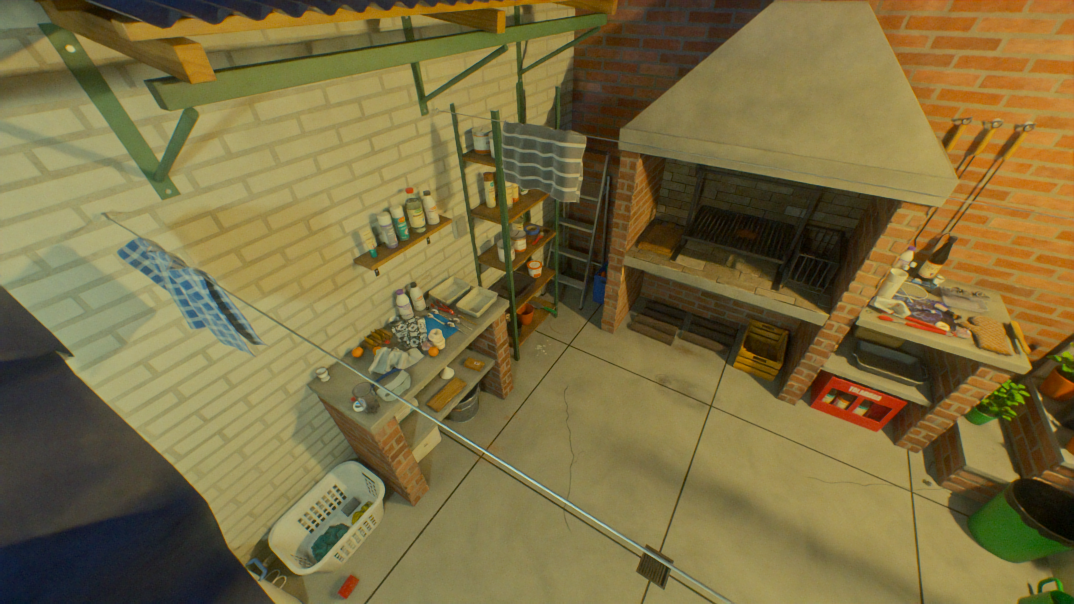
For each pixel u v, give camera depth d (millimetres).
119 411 1244
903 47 1914
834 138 1779
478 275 2655
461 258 2462
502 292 2873
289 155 1412
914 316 2104
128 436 81
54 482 73
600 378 2882
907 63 1936
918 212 1739
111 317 1152
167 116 1109
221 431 1543
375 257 1796
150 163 1109
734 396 2744
